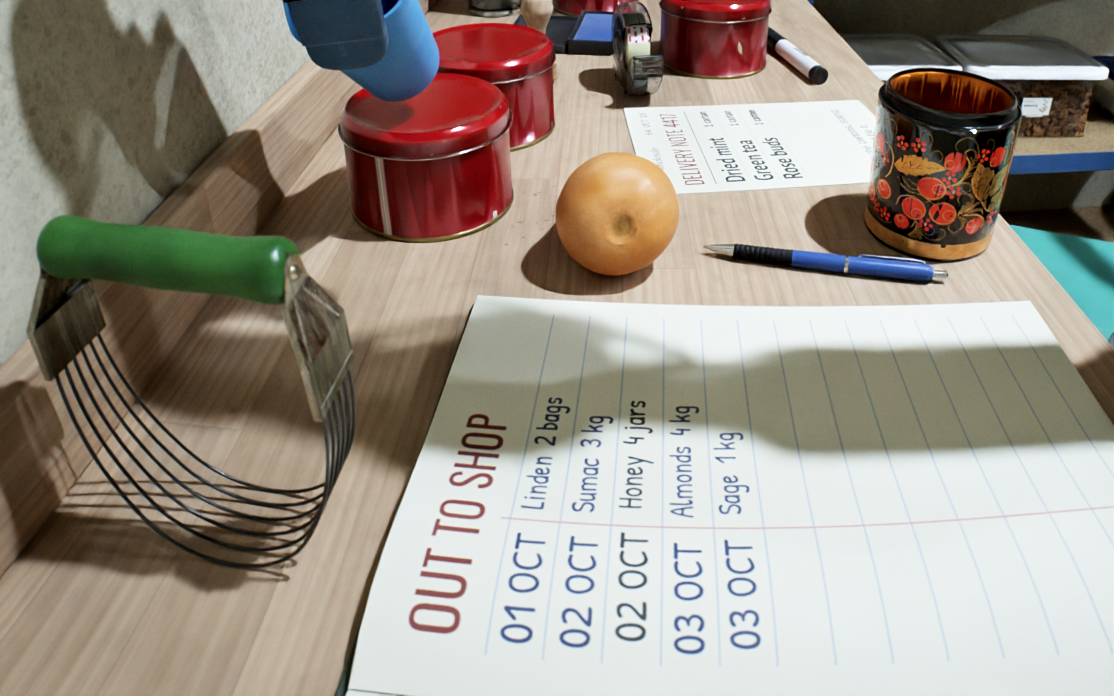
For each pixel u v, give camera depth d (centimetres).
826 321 36.3
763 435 29.1
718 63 71.6
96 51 30.6
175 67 37.7
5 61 24.8
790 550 23.4
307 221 45.8
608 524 24.5
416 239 44.3
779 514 25.0
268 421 29.8
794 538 23.9
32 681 19.0
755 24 71.8
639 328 35.8
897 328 35.6
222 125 43.1
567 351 33.9
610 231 39.5
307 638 20.9
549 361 33.2
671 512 25.1
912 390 31.3
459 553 22.9
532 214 48.2
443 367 34.3
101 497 24.9
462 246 44.3
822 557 23.0
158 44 36.0
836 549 23.3
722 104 66.3
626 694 19.2
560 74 72.4
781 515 24.9
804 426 29.5
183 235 20.5
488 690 19.2
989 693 19.0
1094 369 33.6
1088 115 169.7
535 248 44.5
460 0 97.0
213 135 41.9
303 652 20.4
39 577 21.8
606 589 21.9
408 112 45.8
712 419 30.0
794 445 28.5
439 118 45.2
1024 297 39.7
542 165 54.7
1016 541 23.1
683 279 41.9
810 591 21.8
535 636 20.4
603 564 22.8
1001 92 45.1
